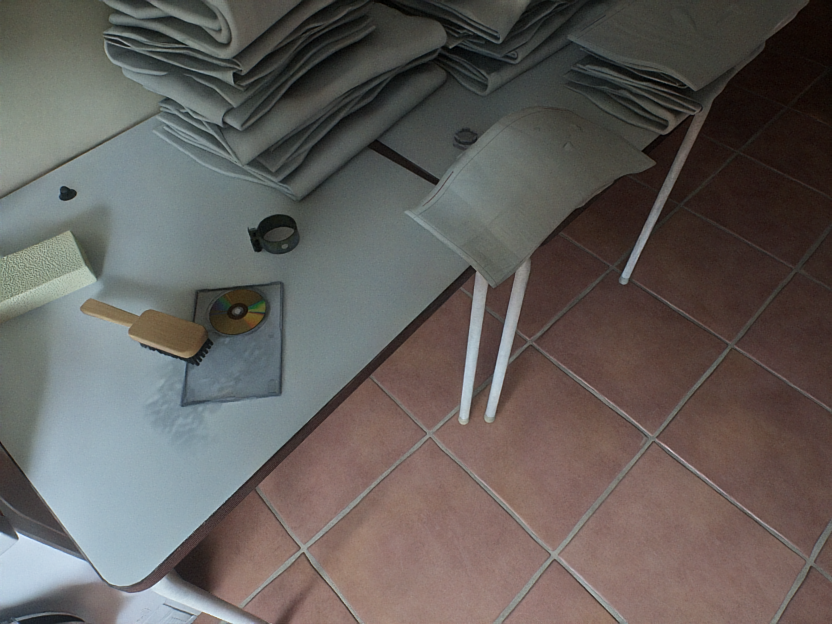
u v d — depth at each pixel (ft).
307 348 2.468
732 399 4.957
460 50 3.708
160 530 2.015
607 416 4.875
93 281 2.693
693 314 5.509
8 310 2.537
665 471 4.581
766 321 5.449
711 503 4.424
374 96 3.221
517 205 2.769
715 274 5.806
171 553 1.973
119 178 3.153
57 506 2.070
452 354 5.267
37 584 2.371
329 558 4.214
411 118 3.454
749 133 7.182
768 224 6.223
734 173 6.732
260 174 2.881
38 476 2.138
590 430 4.799
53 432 2.245
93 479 2.129
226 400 2.321
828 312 5.504
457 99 3.567
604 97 3.520
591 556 4.203
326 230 2.894
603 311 5.543
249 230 2.799
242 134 2.702
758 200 6.451
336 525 4.357
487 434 4.789
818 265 5.862
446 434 4.793
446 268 2.732
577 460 4.643
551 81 3.675
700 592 4.050
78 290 2.676
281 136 2.758
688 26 3.406
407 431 4.813
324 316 2.570
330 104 2.954
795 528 4.304
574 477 4.559
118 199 3.050
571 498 4.459
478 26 3.169
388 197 3.036
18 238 2.885
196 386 2.356
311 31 2.722
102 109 3.340
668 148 7.024
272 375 2.388
